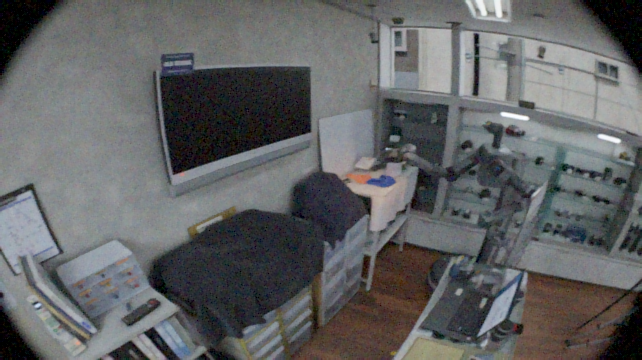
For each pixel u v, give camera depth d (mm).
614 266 1845
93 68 725
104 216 931
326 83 1896
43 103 615
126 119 915
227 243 1307
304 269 1496
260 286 1246
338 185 1982
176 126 1009
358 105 2344
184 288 1011
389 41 2513
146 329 782
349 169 2396
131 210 1032
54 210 745
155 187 1108
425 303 2268
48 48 542
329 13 1676
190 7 924
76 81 691
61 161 738
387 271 2726
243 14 1159
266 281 1284
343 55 1963
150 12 796
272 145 1498
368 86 2404
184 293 1017
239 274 1139
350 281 2210
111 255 866
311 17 1552
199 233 1347
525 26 1493
